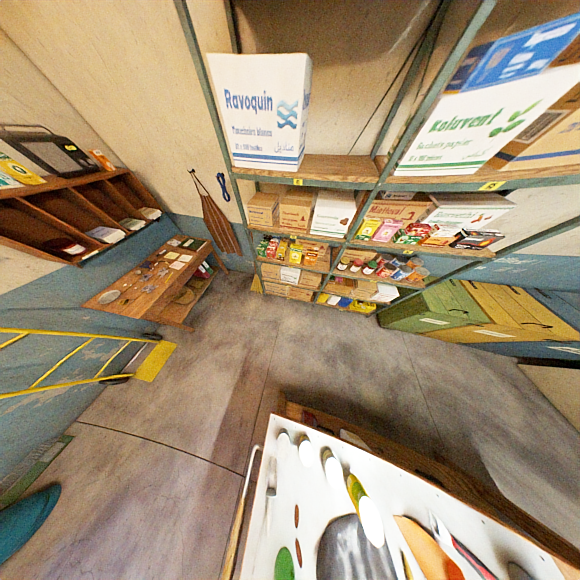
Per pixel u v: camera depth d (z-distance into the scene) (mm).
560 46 431
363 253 1171
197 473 1160
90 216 1158
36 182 919
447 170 587
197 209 1487
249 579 541
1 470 1162
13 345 1027
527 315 1209
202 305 2026
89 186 1139
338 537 563
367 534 522
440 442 1269
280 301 2063
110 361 1329
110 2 734
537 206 929
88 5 762
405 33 601
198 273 2015
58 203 1043
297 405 1206
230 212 1411
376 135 780
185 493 1119
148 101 918
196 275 2100
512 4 568
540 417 1408
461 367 1585
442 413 1368
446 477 1040
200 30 695
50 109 1014
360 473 642
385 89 680
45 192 1004
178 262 1503
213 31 686
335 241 951
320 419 1158
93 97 997
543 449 1306
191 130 957
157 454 1223
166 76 820
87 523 1103
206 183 1221
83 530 1093
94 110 1049
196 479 1146
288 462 652
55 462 1254
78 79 958
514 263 1231
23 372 1084
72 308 1170
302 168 716
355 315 1927
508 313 1216
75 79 963
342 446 680
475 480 1031
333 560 537
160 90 865
